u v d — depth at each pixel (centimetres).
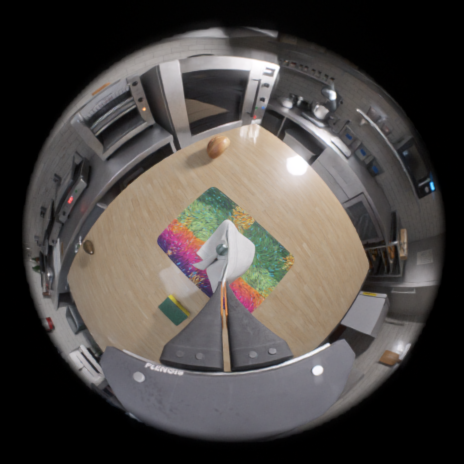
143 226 41.1
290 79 47.4
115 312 31.3
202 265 32.2
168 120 40.2
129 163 40.1
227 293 11.3
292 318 39.0
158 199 43.8
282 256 43.6
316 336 37.3
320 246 46.0
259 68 20.1
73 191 24.5
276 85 67.6
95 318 26.6
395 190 45.0
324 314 39.9
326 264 44.7
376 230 62.0
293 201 48.8
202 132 59.1
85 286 29.8
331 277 43.8
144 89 21.3
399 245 40.2
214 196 45.8
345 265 45.7
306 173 53.7
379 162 47.8
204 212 44.3
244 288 40.2
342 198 81.2
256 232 44.5
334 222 49.5
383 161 43.2
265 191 48.4
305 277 42.8
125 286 35.3
